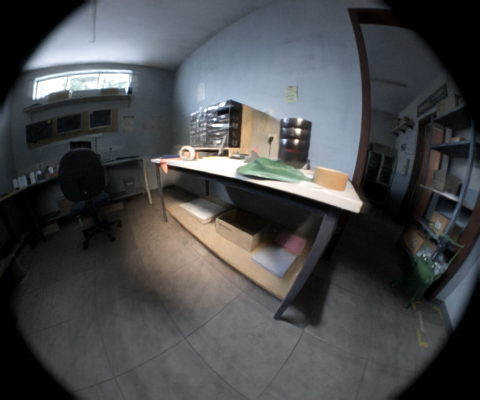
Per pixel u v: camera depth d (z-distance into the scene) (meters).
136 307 0.534
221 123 1.016
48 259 0.493
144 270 0.807
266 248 0.845
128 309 0.504
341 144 0.697
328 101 0.643
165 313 0.553
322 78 0.590
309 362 0.310
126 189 1.740
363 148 0.591
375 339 0.275
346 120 0.613
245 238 0.836
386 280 0.614
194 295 0.698
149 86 1.611
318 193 0.277
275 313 0.547
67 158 0.499
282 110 0.901
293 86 0.756
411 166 1.148
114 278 0.666
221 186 1.698
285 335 0.471
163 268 0.861
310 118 0.782
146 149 2.097
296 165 0.528
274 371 0.303
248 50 0.824
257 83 0.938
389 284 0.568
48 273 0.390
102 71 0.889
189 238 1.234
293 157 0.509
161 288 0.703
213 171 0.520
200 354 0.380
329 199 0.261
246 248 0.857
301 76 0.680
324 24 0.313
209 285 0.781
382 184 2.347
